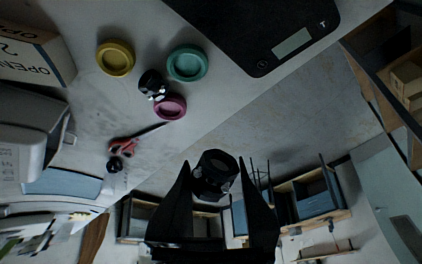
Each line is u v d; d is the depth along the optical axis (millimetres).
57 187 644
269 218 127
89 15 204
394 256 1926
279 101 1713
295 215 3088
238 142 2176
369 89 1484
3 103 247
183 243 115
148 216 3495
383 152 2333
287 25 239
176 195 149
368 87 1463
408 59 779
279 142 2278
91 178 596
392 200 2032
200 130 435
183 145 476
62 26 210
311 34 252
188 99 355
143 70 290
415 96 860
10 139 235
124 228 2794
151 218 130
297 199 2665
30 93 272
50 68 215
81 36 223
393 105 724
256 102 1693
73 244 2384
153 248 117
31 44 190
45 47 197
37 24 207
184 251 110
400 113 691
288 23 237
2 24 196
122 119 375
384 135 2402
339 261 2262
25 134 243
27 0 190
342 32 267
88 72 271
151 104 353
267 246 137
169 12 223
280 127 2034
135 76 296
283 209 3110
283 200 3258
